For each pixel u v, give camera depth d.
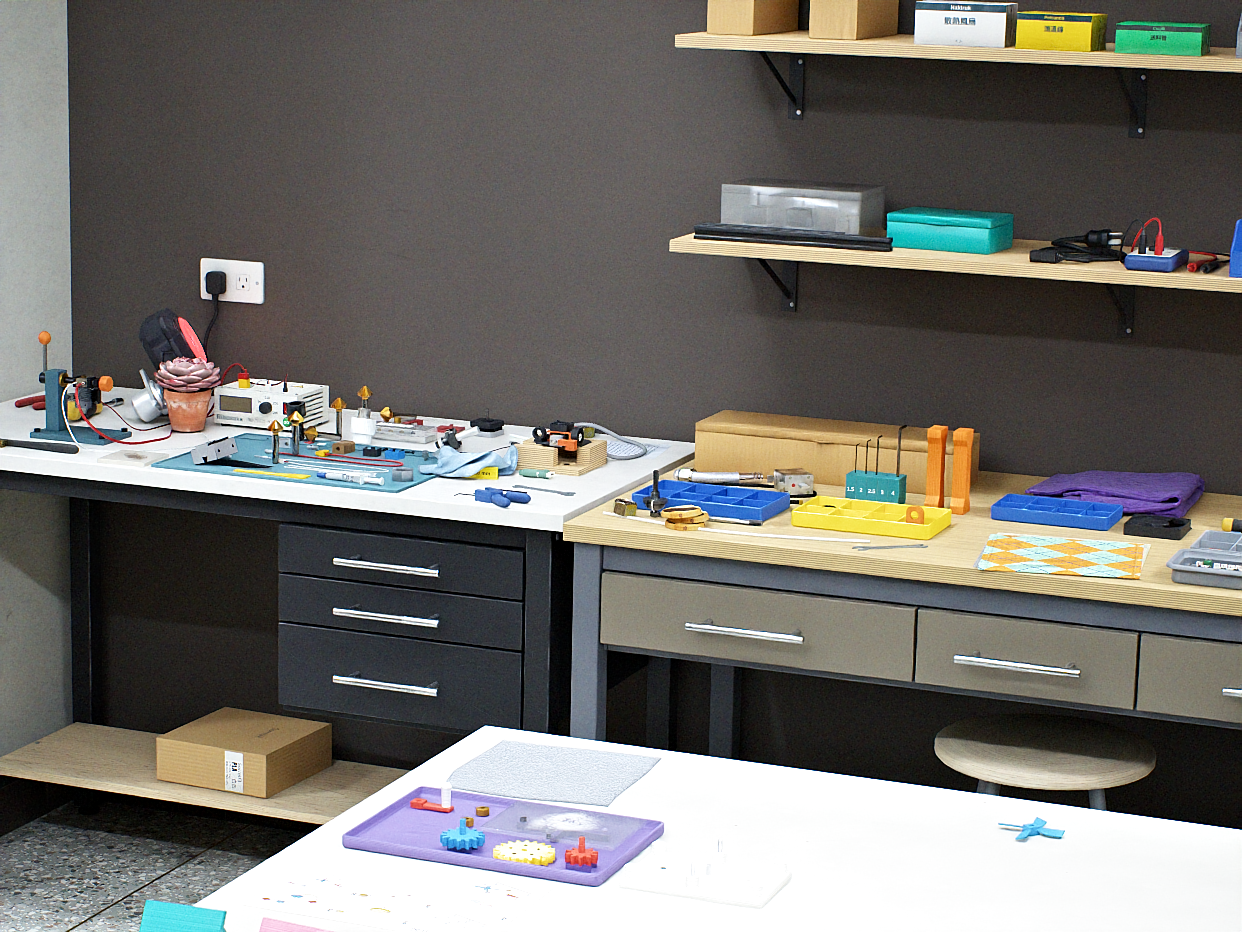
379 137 4.775
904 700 4.606
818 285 4.538
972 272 4.132
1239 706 3.742
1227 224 4.285
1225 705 3.749
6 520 4.928
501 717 4.222
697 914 2.455
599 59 4.608
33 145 4.896
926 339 4.488
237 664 5.055
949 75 4.402
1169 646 3.763
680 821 2.699
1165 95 4.286
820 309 4.544
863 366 4.534
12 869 4.844
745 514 4.075
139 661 5.129
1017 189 4.394
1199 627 3.754
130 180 4.965
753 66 4.515
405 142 4.760
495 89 4.684
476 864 2.553
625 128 4.612
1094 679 3.808
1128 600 3.760
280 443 4.517
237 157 4.880
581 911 2.456
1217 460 4.352
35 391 4.973
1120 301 4.361
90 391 4.554
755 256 4.249
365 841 2.591
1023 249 4.279
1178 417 4.363
